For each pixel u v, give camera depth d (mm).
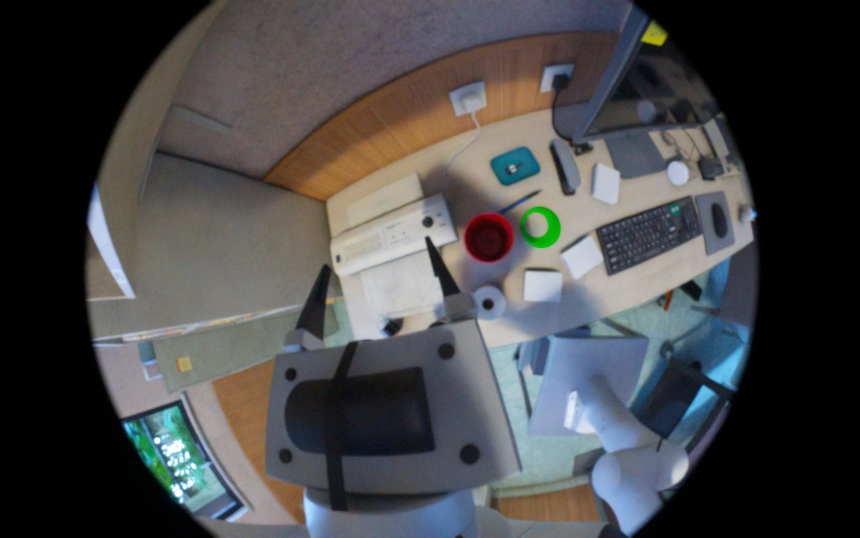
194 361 533
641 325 834
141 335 217
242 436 814
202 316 241
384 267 543
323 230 645
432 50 241
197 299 238
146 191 142
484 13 165
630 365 401
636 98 150
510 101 389
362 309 611
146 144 67
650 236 316
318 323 111
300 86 240
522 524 61
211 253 283
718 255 209
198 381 517
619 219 364
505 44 222
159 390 436
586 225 398
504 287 472
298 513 762
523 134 440
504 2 139
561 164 405
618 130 248
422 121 428
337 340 1605
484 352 65
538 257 443
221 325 711
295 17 115
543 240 432
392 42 212
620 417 264
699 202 236
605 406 328
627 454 160
